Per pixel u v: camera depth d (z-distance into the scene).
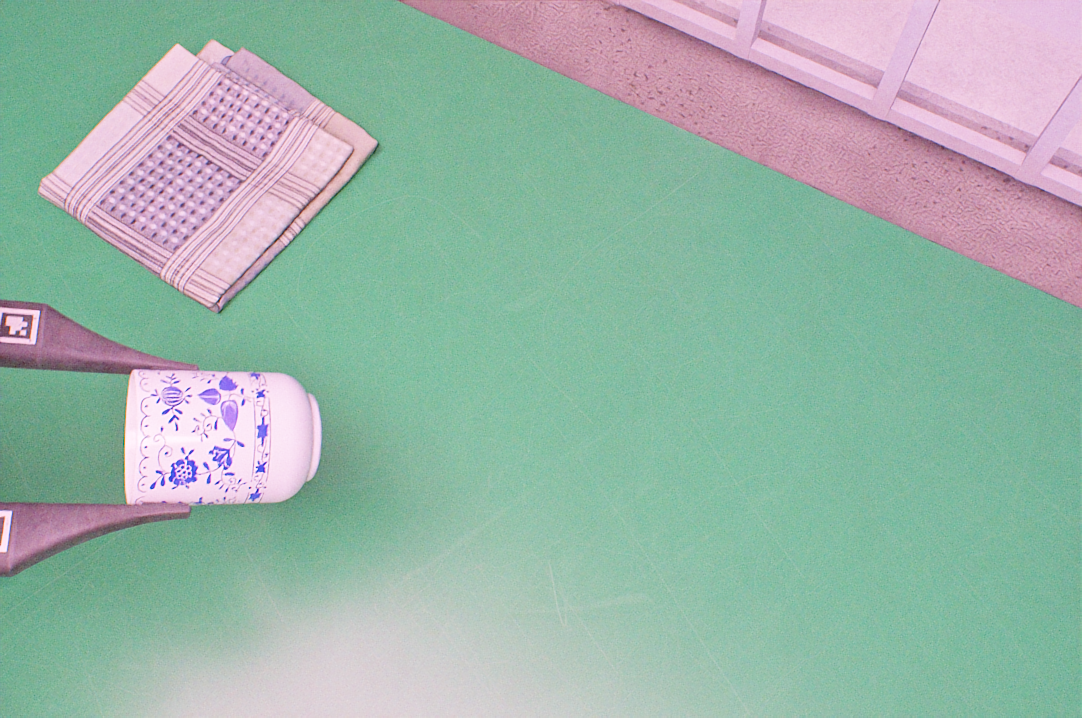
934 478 0.653
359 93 0.790
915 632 0.612
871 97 0.751
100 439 0.672
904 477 0.653
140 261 0.711
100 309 0.713
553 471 0.658
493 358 0.693
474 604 0.623
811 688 0.599
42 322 0.487
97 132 0.746
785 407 0.675
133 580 0.632
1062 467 0.655
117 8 0.831
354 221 0.741
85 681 0.607
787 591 0.624
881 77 0.776
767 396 0.678
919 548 0.634
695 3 0.813
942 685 0.599
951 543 0.635
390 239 0.734
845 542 0.636
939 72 0.777
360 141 0.752
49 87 0.797
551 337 0.699
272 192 0.730
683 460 0.660
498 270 0.722
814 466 0.657
